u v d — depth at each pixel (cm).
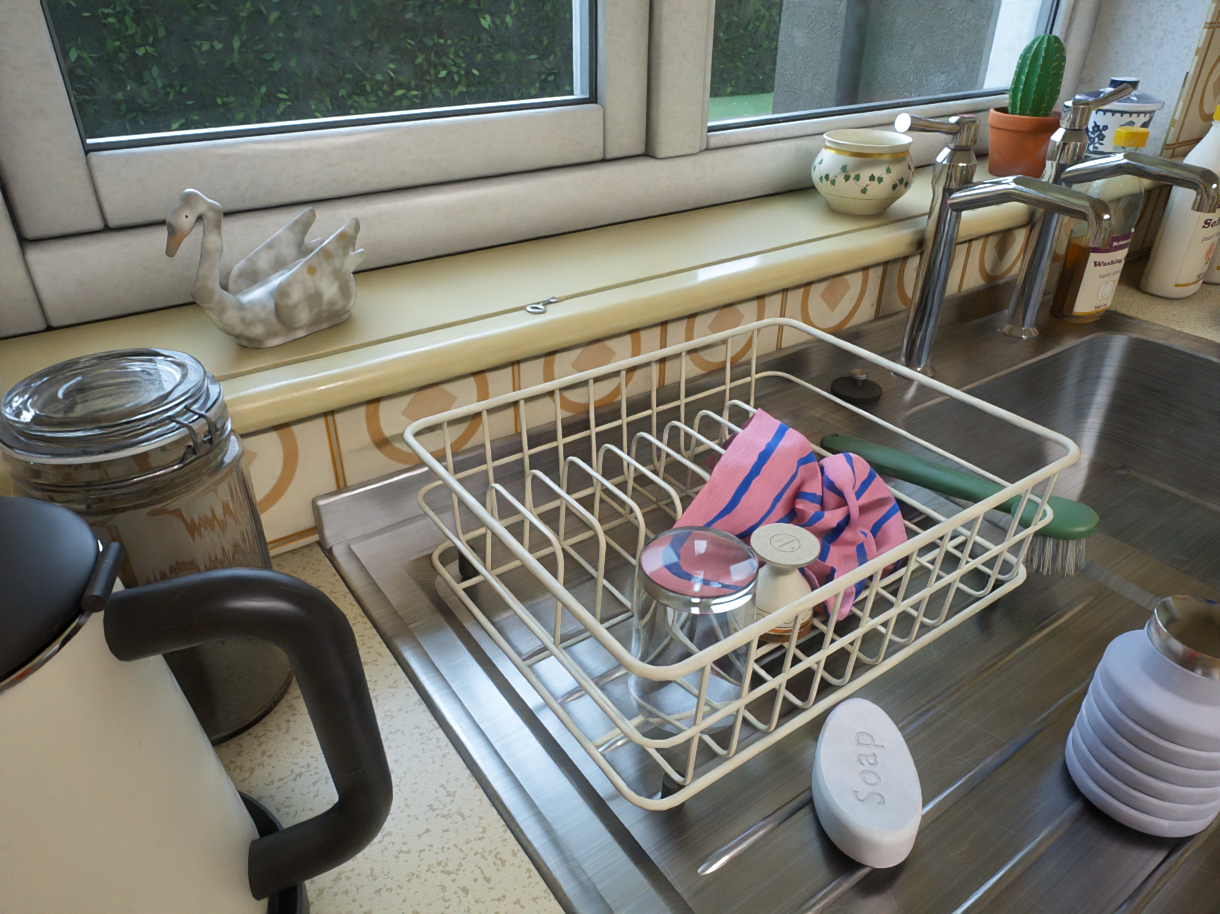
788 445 59.6
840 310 89.8
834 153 88.0
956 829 44.8
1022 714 51.6
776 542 52.1
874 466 73.1
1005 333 101.2
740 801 46.1
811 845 43.9
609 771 44.5
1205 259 111.1
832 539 60.1
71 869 26.4
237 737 48.4
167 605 27.7
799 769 47.9
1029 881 42.3
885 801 42.9
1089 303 102.6
